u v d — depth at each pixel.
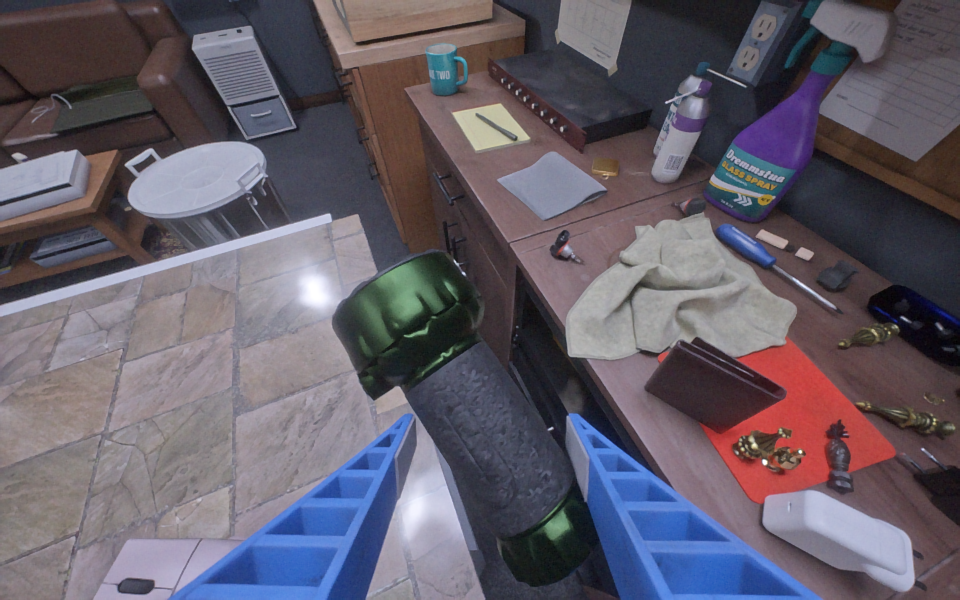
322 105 2.742
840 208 0.517
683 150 0.577
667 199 0.605
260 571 0.087
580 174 0.630
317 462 0.377
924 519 0.313
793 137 0.462
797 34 0.484
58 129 1.649
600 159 0.677
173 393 0.434
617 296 0.433
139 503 0.359
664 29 0.683
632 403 0.388
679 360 0.320
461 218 0.917
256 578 0.088
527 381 0.762
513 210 0.604
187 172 1.302
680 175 0.647
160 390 0.437
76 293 0.550
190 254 0.594
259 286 0.538
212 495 0.361
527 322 0.670
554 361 0.638
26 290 1.625
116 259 1.730
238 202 1.222
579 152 0.710
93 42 1.827
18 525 0.352
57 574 0.326
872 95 0.440
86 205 1.319
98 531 0.346
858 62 0.442
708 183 0.587
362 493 0.113
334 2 1.138
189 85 1.868
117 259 1.730
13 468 0.386
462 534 0.332
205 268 0.568
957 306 0.439
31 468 0.385
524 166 0.687
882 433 0.358
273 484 0.365
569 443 0.147
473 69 1.123
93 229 1.541
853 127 0.466
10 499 0.367
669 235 0.509
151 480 0.373
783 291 0.474
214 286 0.542
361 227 0.615
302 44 2.423
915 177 0.429
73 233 1.530
